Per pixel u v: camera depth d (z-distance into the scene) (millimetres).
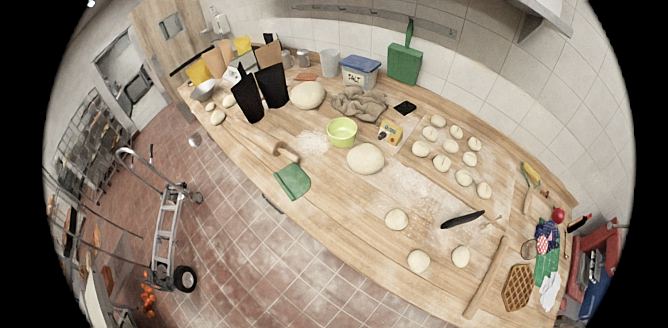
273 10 918
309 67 1030
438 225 487
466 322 301
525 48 318
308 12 812
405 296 382
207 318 879
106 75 2014
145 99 3387
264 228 1377
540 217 428
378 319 959
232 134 737
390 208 530
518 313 253
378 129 709
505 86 482
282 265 1210
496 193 497
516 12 252
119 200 1454
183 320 803
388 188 567
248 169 627
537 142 485
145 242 1180
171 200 1357
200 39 1643
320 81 925
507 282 327
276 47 812
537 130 460
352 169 584
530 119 466
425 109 777
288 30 1004
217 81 1071
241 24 1210
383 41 725
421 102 806
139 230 1248
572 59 165
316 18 821
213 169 1725
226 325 877
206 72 1074
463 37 479
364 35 757
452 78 640
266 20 1027
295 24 933
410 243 466
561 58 209
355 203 545
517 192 512
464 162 567
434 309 348
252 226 1384
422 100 806
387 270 429
